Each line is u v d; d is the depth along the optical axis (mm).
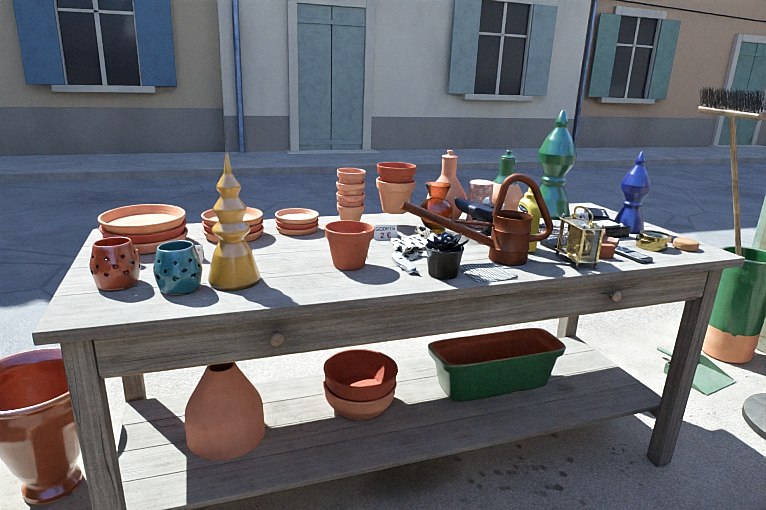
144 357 1130
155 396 2168
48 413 1469
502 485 1767
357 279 1324
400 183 1702
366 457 1552
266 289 1244
